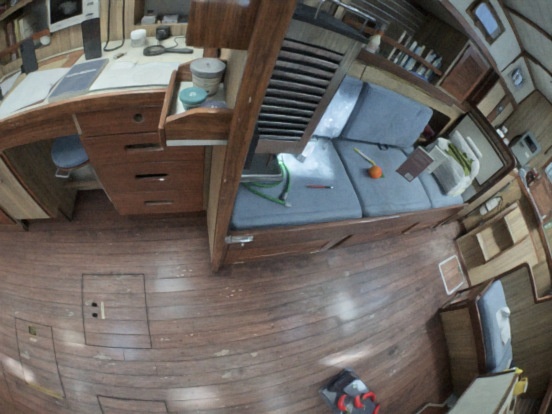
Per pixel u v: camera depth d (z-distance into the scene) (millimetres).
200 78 368
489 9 459
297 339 994
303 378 881
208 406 688
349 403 814
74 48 510
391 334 1122
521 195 1222
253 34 194
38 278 668
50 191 705
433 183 1326
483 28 618
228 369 827
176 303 927
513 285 907
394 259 1438
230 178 410
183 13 715
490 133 1126
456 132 1328
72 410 360
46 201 667
